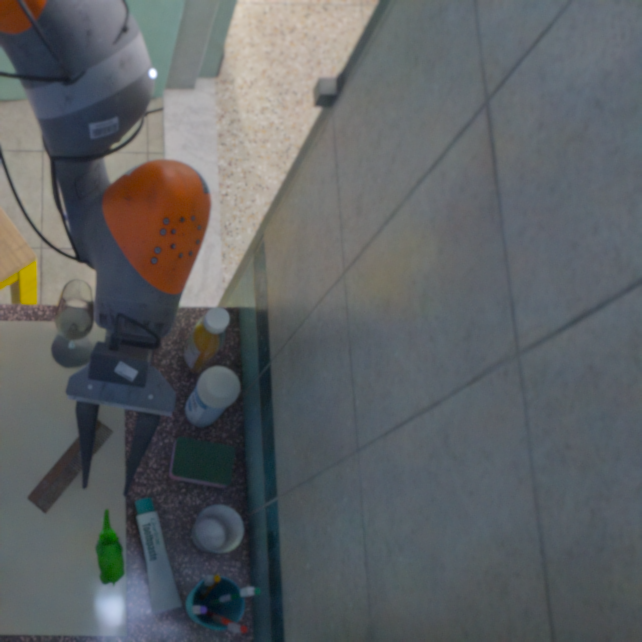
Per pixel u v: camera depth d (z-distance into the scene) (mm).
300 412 1063
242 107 2401
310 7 2480
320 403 986
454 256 667
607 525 482
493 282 609
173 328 1396
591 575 496
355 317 879
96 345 949
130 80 846
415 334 736
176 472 1308
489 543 609
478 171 632
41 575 1300
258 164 2360
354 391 879
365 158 856
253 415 1301
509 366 586
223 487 1326
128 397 1014
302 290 1061
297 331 1080
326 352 968
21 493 1329
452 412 667
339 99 935
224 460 1313
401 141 770
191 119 2391
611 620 478
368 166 848
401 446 761
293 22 2467
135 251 946
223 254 2297
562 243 528
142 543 1297
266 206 2331
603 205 489
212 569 1306
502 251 597
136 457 1031
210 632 1285
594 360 496
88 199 1015
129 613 1290
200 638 1282
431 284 706
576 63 516
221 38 2261
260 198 2337
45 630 1281
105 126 863
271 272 1208
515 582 575
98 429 1350
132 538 1316
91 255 1008
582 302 507
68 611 1288
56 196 952
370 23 866
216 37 2257
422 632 715
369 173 845
